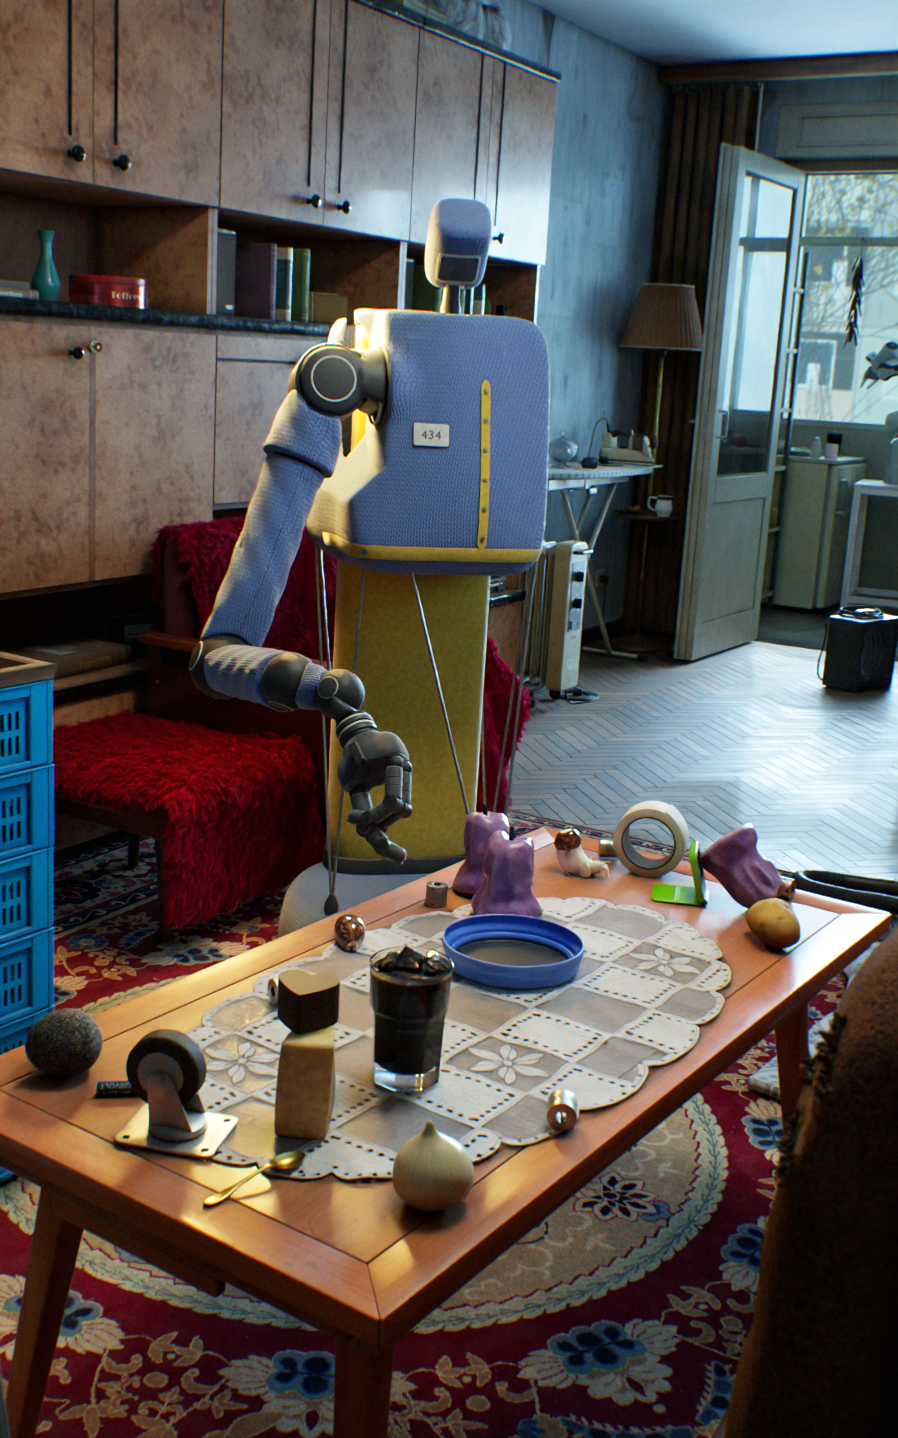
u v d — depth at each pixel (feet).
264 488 9.018
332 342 9.820
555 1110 4.940
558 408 21.291
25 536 11.168
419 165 14.811
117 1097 5.041
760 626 25.858
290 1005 4.825
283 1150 4.748
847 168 22.459
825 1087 2.681
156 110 11.607
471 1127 4.969
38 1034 5.104
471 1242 4.315
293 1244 4.259
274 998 5.790
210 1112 4.957
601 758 16.491
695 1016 5.923
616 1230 7.407
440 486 9.214
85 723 11.593
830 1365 2.691
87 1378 6.144
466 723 10.472
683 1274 7.074
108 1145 4.732
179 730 11.351
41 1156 4.670
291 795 11.157
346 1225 4.369
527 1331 6.595
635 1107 5.159
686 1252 7.253
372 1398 4.452
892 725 18.852
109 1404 6.001
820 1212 2.646
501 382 9.311
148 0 11.347
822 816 14.739
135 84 11.374
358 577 10.068
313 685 7.464
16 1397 5.313
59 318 11.192
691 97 22.242
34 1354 5.258
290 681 7.538
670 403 23.232
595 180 21.121
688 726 18.210
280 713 11.552
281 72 12.799
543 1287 6.916
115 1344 6.363
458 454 9.215
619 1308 6.791
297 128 13.104
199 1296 6.715
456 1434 5.937
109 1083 5.038
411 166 14.696
